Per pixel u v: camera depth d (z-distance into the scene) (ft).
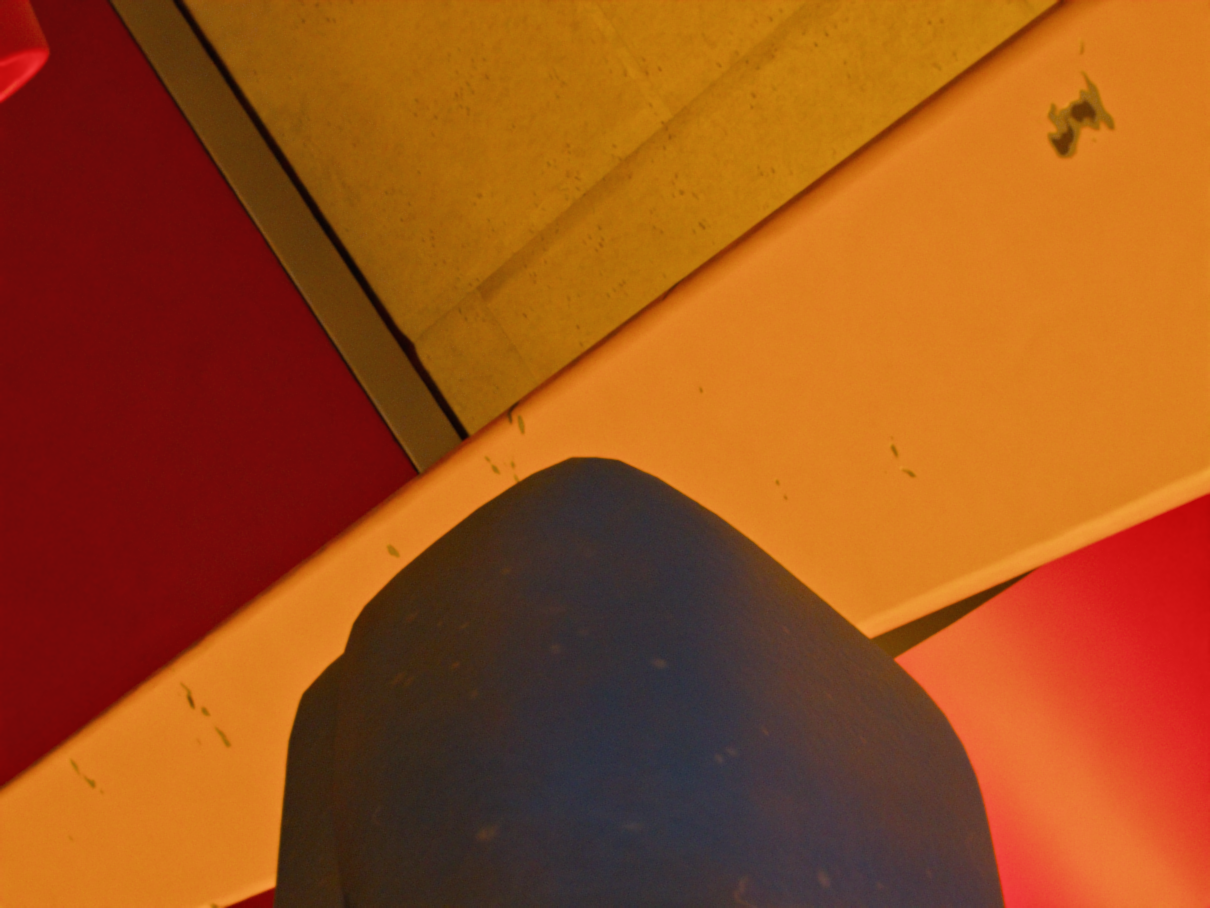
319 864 0.294
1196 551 1.521
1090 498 0.634
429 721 0.292
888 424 0.681
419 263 4.167
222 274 4.229
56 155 4.180
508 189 3.867
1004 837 1.638
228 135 4.284
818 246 0.666
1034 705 1.577
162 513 4.111
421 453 4.274
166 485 4.123
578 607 0.298
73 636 4.021
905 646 1.294
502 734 0.285
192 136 4.263
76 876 1.436
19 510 4.036
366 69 3.997
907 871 0.296
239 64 4.286
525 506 0.314
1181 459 0.603
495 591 0.302
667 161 3.538
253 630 1.066
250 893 1.237
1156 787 1.570
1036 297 0.613
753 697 0.294
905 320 0.654
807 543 0.736
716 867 0.275
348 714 0.306
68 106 4.204
